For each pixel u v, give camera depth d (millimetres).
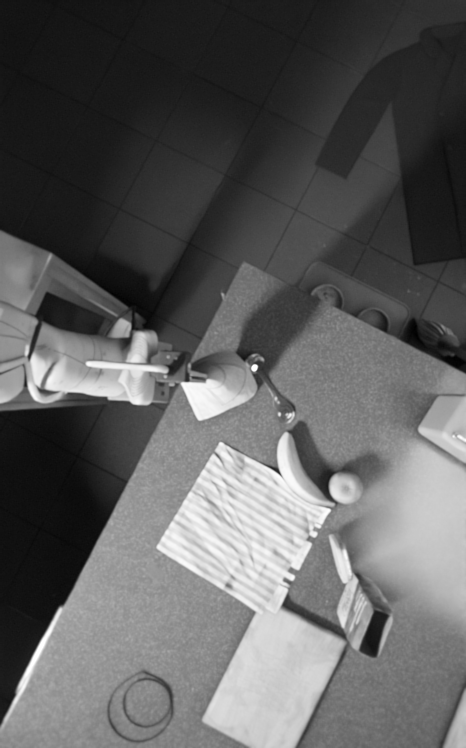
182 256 1946
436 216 1940
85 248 1947
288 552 994
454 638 988
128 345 626
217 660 988
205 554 995
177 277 1941
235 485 1000
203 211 1953
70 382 579
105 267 1944
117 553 998
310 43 1982
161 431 1008
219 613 992
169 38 1984
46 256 1000
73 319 1683
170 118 1970
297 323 1017
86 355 585
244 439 1007
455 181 1939
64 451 1912
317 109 1970
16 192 1958
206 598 993
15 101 1975
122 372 627
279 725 966
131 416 1918
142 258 1945
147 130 1968
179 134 1967
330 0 1989
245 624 991
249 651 973
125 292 1939
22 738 982
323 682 970
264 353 1015
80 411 1919
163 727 982
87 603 993
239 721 967
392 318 1929
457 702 983
